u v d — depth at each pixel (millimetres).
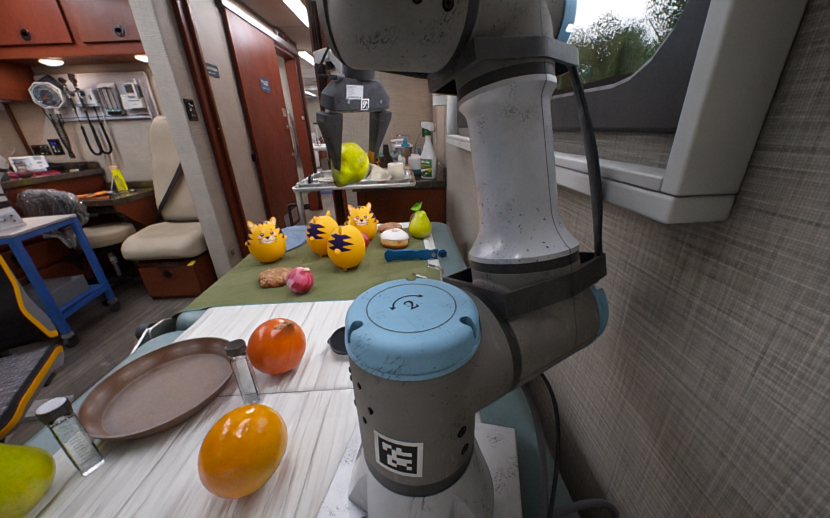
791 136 164
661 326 257
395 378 170
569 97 362
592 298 254
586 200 354
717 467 214
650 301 267
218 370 461
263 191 2857
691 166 182
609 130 299
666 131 234
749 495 194
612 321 319
